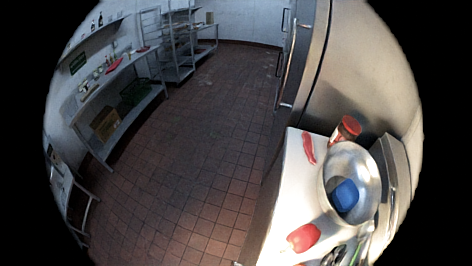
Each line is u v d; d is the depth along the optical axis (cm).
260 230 49.9
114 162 138.1
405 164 23.9
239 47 385.9
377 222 23.2
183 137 166.4
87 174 118.9
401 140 35.9
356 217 26.9
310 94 49.3
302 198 36.8
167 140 163.0
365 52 25.7
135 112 158.3
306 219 32.5
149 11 144.0
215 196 124.7
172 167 141.4
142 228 96.1
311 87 46.2
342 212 31.8
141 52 135.3
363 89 36.0
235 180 135.4
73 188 87.8
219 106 201.8
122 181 124.3
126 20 113.2
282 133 67.9
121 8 84.8
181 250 88.9
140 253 77.2
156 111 195.8
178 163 144.7
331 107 48.1
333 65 36.2
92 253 42.3
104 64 119.8
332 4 19.4
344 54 31.2
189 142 162.1
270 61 318.7
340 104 45.4
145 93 183.9
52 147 39.9
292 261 24.6
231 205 119.7
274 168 70.8
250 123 182.3
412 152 22.4
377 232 19.4
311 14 29.0
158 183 128.8
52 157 38.7
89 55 84.7
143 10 130.2
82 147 115.2
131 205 109.1
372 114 40.4
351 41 26.2
